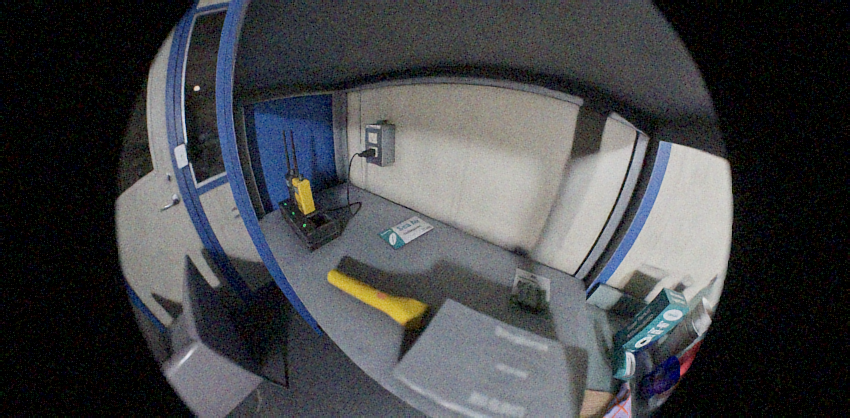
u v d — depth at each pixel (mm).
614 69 90
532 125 299
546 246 372
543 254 383
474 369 145
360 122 567
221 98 234
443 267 370
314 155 609
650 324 111
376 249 402
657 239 174
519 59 199
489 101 328
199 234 527
